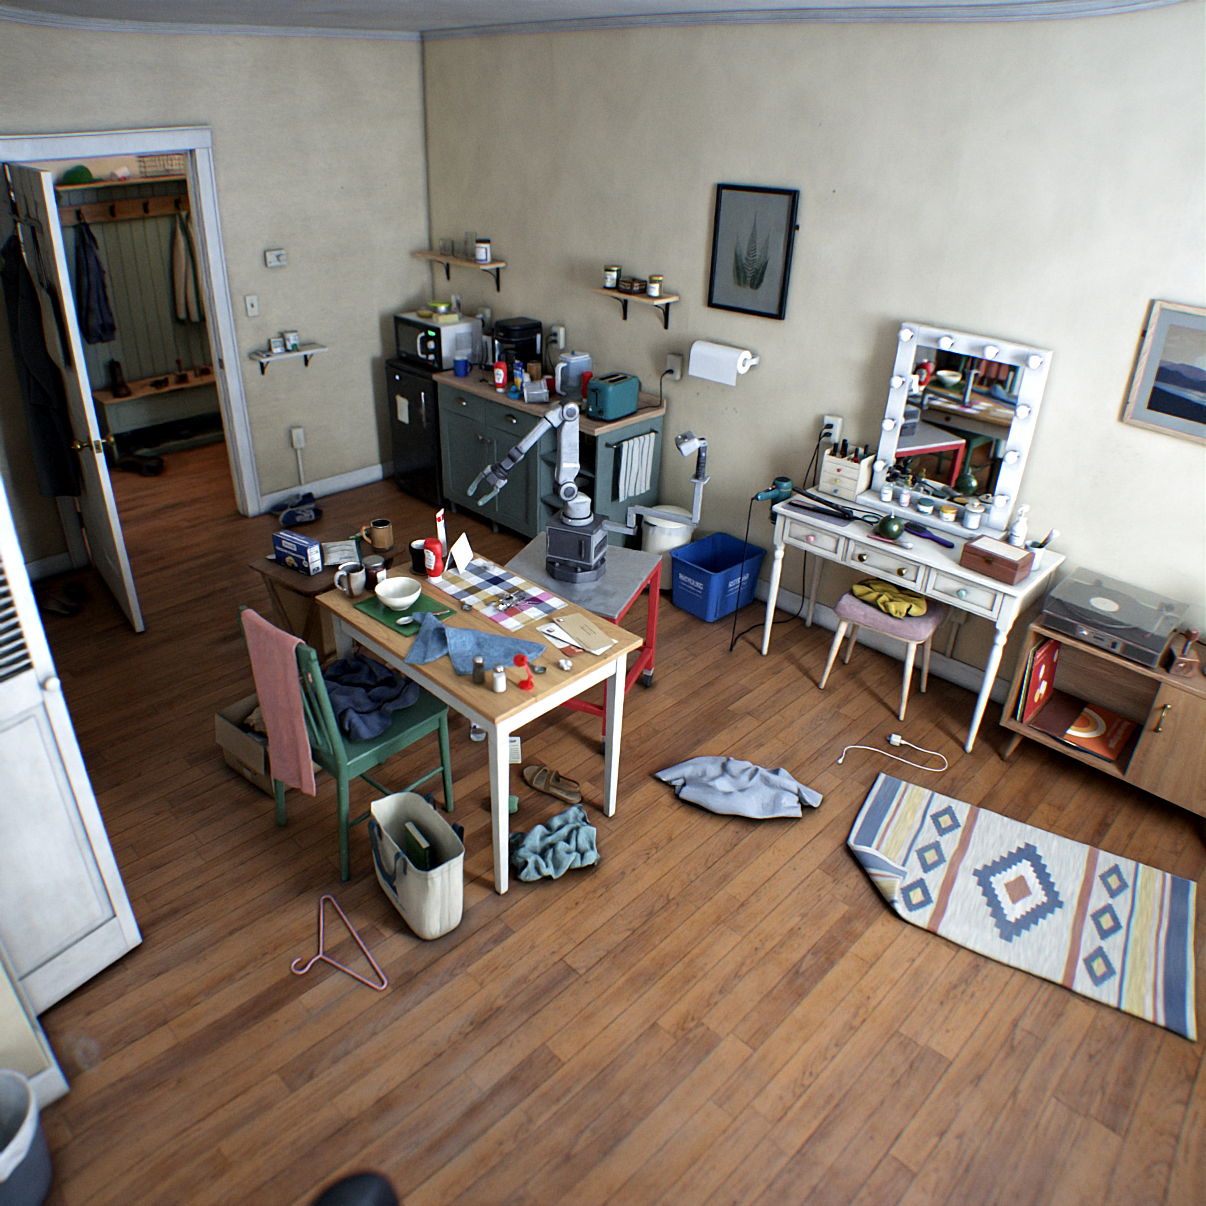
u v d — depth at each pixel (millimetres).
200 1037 2365
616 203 4462
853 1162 2098
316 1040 2379
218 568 4786
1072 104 2905
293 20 4214
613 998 2523
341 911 2767
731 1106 2238
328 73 4763
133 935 2588
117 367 5959
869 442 3892
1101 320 3076
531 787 3294
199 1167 2048
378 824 2687
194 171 4473
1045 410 3324
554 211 4776
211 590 4571
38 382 3956
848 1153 2119
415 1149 2120
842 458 3864
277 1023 2420
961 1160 2095
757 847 3053
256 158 4665
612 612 3178
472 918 2763
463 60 4890
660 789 3299
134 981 2512
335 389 5499
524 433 4709
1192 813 3201
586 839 2984
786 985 2568
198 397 6281
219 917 2739
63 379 3963
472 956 2639
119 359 6121
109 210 5703
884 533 3459
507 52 4644
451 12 3970
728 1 3325
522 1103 2239
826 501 3686
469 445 5109
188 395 6225
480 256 5099
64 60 3864
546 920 2762
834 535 3627
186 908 2764
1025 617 3640
